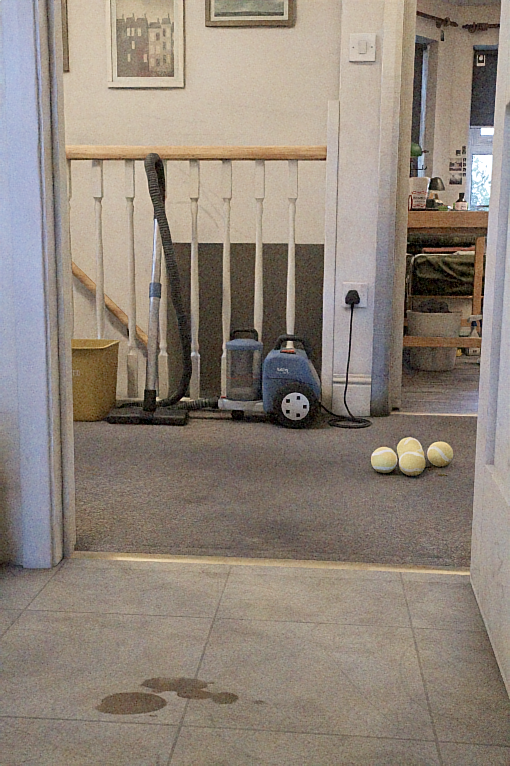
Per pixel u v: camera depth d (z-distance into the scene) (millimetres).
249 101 3811
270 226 3888
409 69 2922
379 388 2959
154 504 1931
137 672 1169
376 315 2921
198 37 3788
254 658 1210
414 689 1131
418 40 6454
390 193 2854
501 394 1291
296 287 4309
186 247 4086
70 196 3015
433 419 2938
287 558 1601
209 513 1869
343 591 1450
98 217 3012
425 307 4137
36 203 1442
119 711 1070
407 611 1373
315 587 1465
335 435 2668
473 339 4011
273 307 4476
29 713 1067
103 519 1822
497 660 1188
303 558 1602
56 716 1060
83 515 1848
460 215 3923
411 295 5279
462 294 5283
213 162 3866
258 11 3741
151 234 3943
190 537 1713
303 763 967
